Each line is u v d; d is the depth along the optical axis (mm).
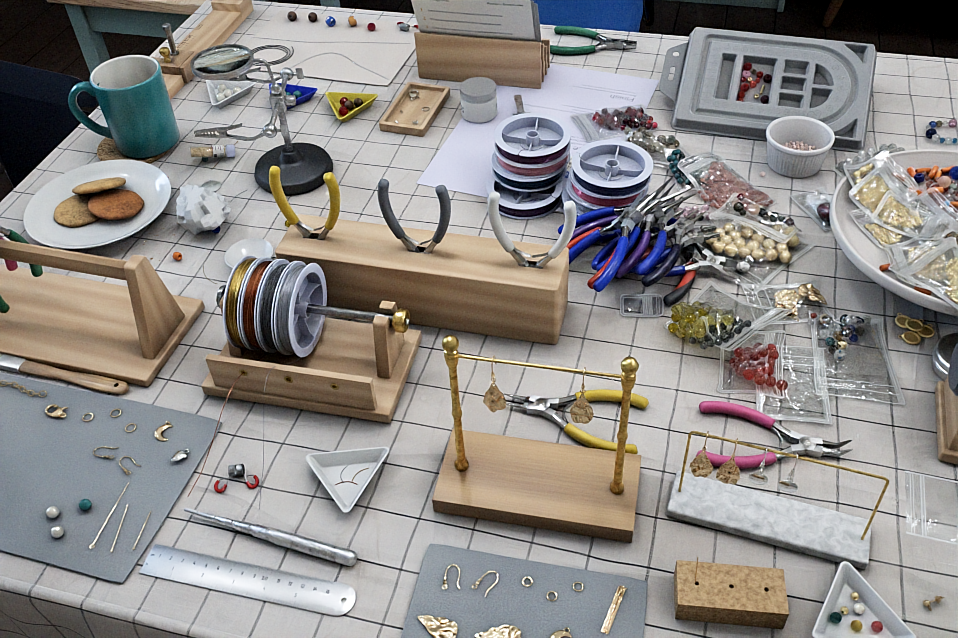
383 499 744
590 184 941
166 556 714
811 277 906
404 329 794
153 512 742
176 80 1213
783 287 898
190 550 719
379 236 872
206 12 1383
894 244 862
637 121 1104
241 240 966
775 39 1106
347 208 1021
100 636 707
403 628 661
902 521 707
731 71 1114
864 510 716
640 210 889
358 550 711
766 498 715
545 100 1160
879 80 1158
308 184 1040
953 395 748
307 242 871
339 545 715
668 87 1122
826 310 873
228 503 748
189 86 1228
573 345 856
